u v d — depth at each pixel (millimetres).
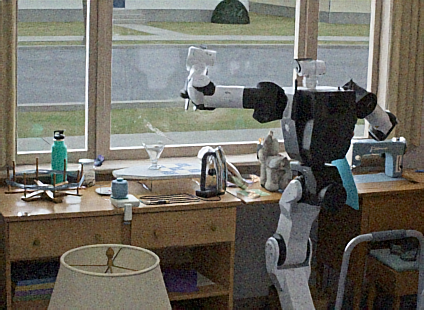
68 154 4726
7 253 4022
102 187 4521
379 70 5304
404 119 5274
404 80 5239
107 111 4761
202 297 4783
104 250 2149
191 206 4279
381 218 4769
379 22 5266
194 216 4307
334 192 3928
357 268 4768
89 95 4709
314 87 4065
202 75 4038
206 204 4305
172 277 4585
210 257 4663
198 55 4222
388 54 5220
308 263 4332
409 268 4472
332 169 4020
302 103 3953
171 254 4831
